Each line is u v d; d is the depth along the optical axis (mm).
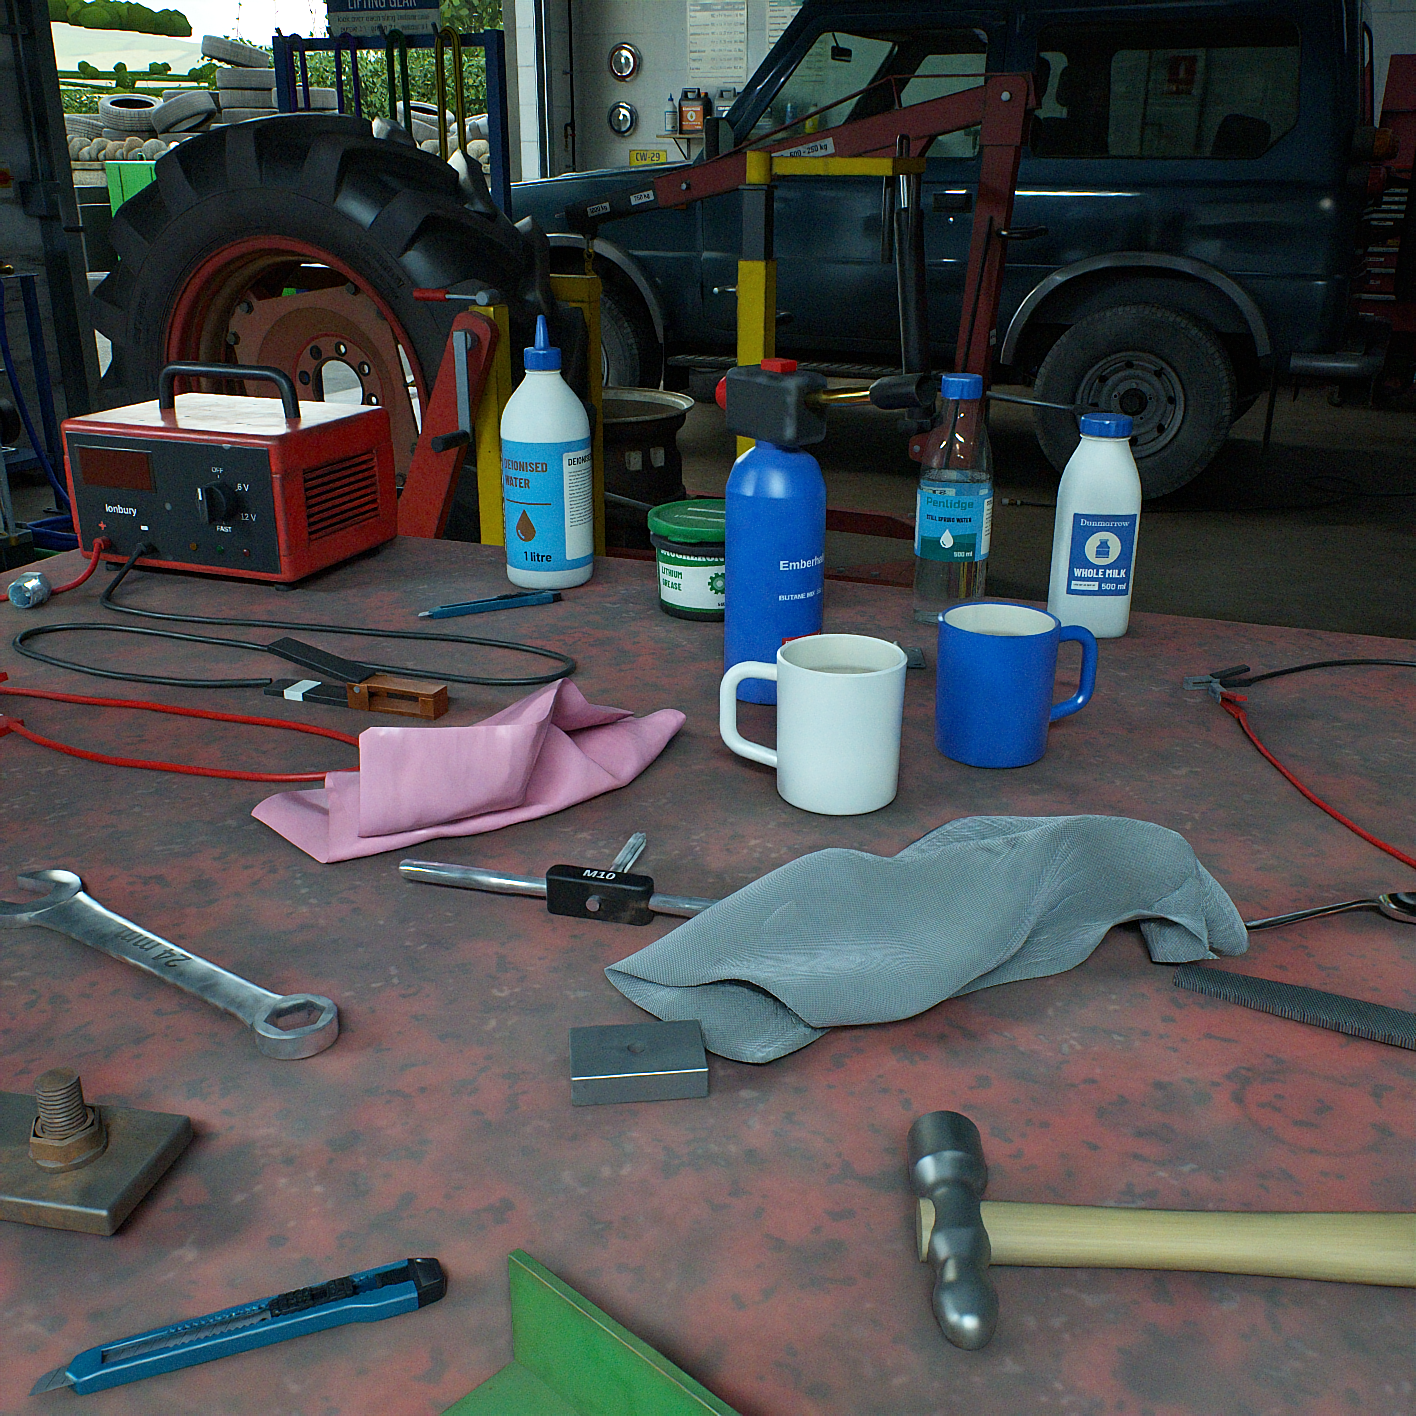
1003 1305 521
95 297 3537
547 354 1319
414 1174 586
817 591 1072
